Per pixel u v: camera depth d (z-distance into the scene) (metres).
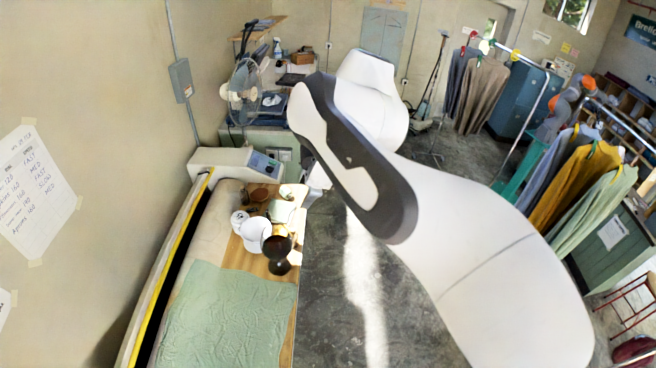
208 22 1.272
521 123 3.180
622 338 1.153
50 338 0.409
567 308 0.104
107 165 0.695
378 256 1.970
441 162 2.966
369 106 0.301
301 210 1.088
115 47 0.635
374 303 1.676
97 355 0.574
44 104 0.417
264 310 0.759
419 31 2.863
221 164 1.147
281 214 1.046
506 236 0.145
